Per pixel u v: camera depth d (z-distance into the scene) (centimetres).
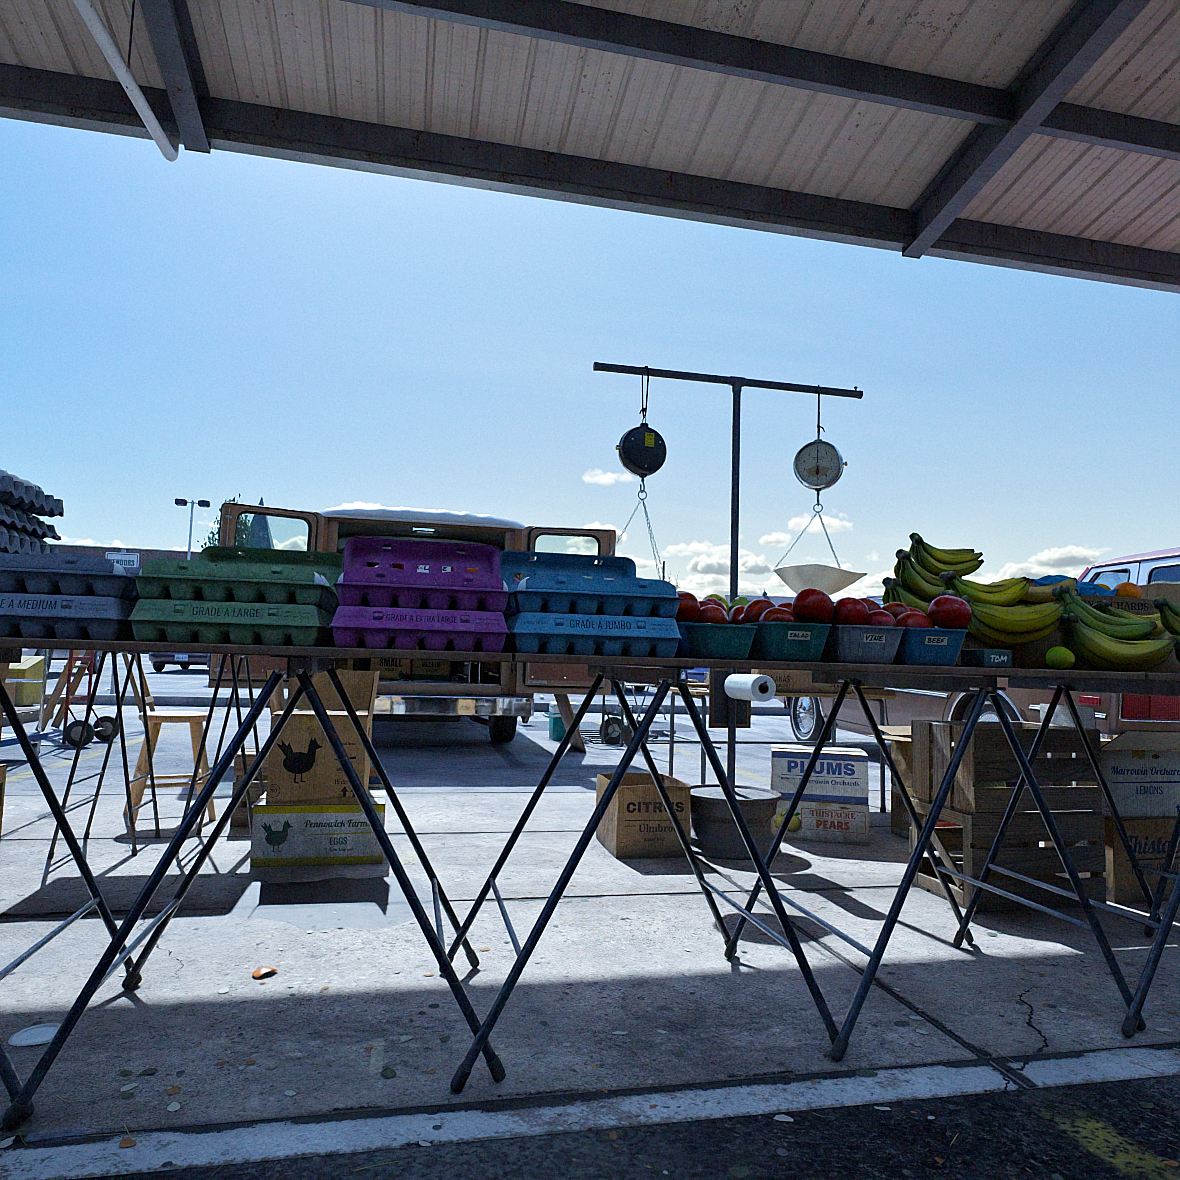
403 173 571.2
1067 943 227.7
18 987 178.5
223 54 511.6
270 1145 123.9
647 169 601.3
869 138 579.7
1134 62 525.6
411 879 273.4
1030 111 522.2
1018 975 202.8
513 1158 122.3
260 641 148.7
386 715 632.9
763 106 552.8
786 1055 157.6
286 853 286.1
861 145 585.5
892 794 375.4
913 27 500.2
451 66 520.3
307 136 550.0
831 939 225.7
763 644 162.2
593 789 477.9
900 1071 152.5
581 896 260.9
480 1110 135.2
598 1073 148.6
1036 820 262.0
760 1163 122.9
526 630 147.2
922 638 166.1
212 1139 125.0
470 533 758.6
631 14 489.4
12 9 480.3
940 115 563.4
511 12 473.1
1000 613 186.7
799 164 601.5
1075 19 495.2
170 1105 133.7
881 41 508.7
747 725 341.9
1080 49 481.2
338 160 558.4
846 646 162.9
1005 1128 134.3
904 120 566.2
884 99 526.5
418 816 382.3
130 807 295.6
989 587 207.1
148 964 193.7
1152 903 238.3
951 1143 129.3
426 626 143.5
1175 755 280.2
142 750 368.2
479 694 638.8
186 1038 157.4
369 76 526.2
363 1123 130.4
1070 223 664.4
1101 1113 139.8
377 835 142.6
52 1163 118.1
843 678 226.1
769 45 507.9
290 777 289.3
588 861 305.6
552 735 762.6
